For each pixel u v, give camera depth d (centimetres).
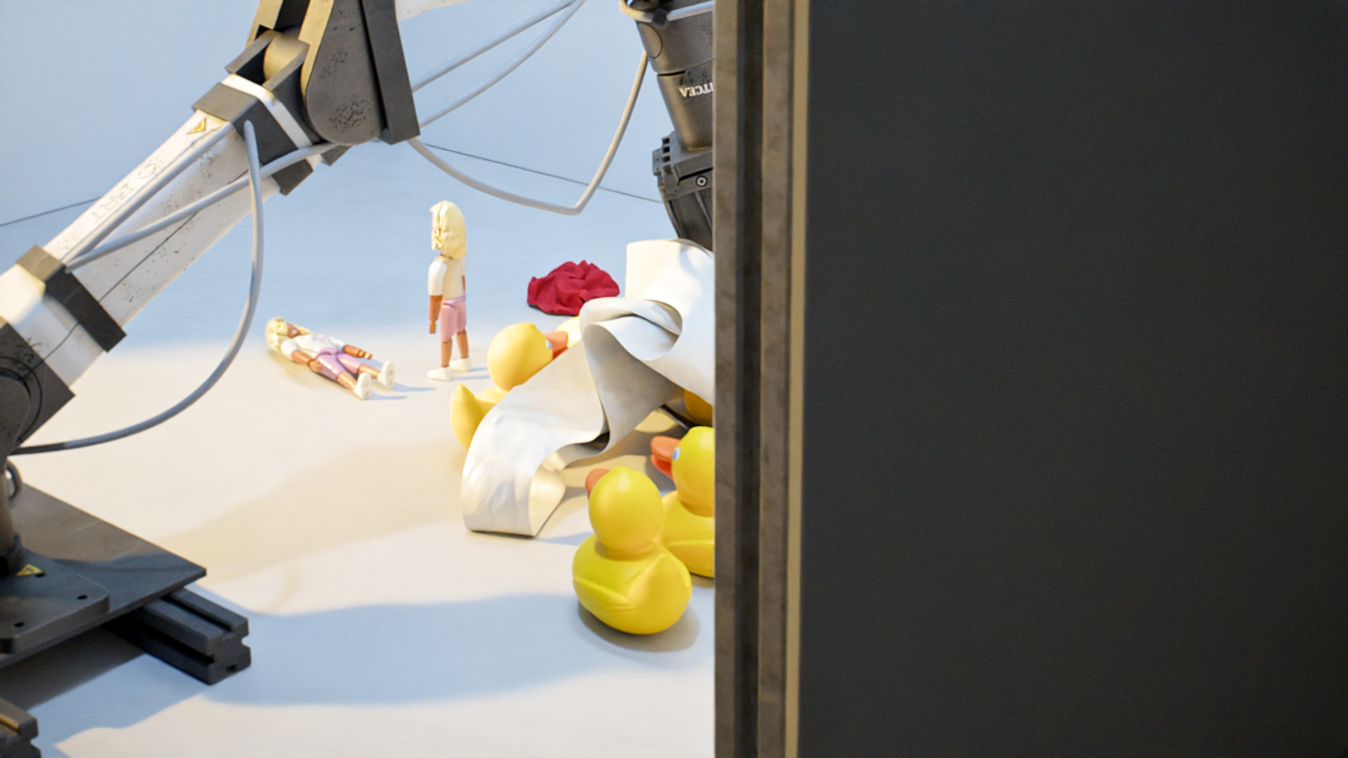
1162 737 87.9
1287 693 99.1
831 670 65.6
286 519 133.2
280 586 124.5
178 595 117.0
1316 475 96.4
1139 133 75.3
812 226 60.0
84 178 197.5
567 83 202.7
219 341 163.3
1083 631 79.7
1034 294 71.3
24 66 190.1
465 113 212.9
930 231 65.2
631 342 134.0
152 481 138.5
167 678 114.2
